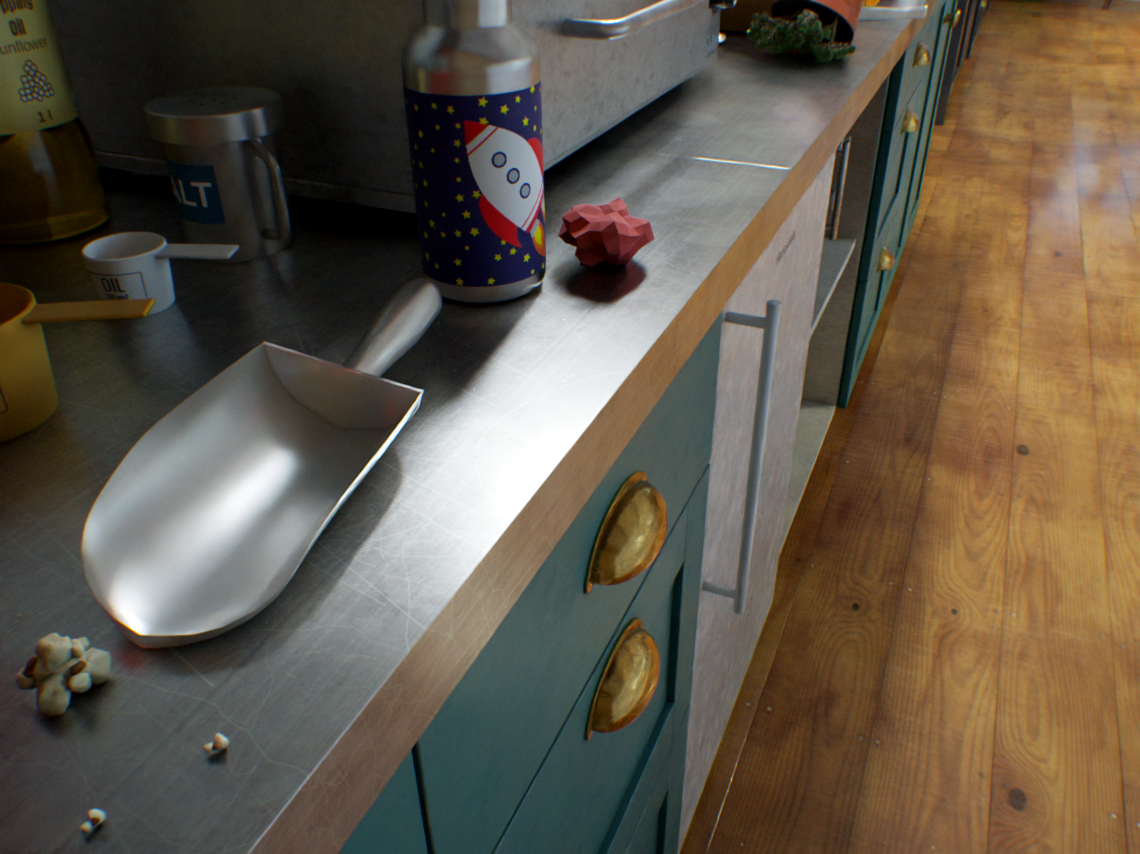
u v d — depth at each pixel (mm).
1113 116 4481
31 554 328
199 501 333
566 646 516
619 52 711
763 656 1513
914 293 2730
